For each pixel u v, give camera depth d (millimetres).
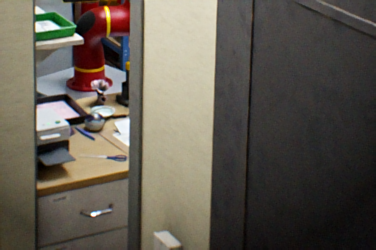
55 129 3826
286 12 1868
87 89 4848
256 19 1956
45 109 3971
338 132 1775
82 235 3802
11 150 3523
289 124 1901
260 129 1988
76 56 4853
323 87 1797
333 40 1758
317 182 1846
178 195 2407
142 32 2465
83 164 3856
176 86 2356
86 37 4769
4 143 3504
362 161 1728
